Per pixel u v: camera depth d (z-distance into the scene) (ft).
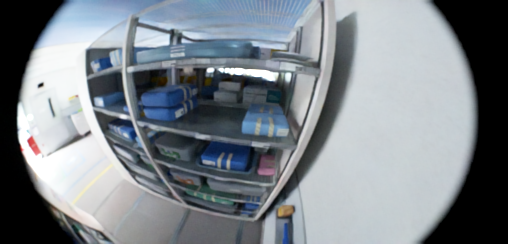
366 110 0.925
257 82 5.006
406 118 0.442
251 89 3.149
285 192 2.776
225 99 3.349
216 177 2.161
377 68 0.725
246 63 1.219
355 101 1.114
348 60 1.191
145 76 4.339
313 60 1.452
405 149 0.405
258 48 1.398
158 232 2.254
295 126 2.040
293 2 2.045
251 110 2.188
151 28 1.481
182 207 3.965
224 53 1.269
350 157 1.040
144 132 2.093
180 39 2.480
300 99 1.966
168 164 2.282
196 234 2.744
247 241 2.719
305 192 1.774
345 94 1.319
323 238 0.687
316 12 1.086
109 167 4.535
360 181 0.758
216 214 3.730
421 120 0.302
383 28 0.455
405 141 0.422
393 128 0.565
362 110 0.988
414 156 0.307
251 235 3.031
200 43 1.213
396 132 0.527
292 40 2.796
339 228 0.614
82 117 5.496
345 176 1.006
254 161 2.526
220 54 1.283
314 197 1.431
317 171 1.664
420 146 0.278
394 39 0.397
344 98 1.340
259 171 2.268
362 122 0.970
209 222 3.487
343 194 0.898
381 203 0.395
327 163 1.466
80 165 3.128
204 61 1.238
